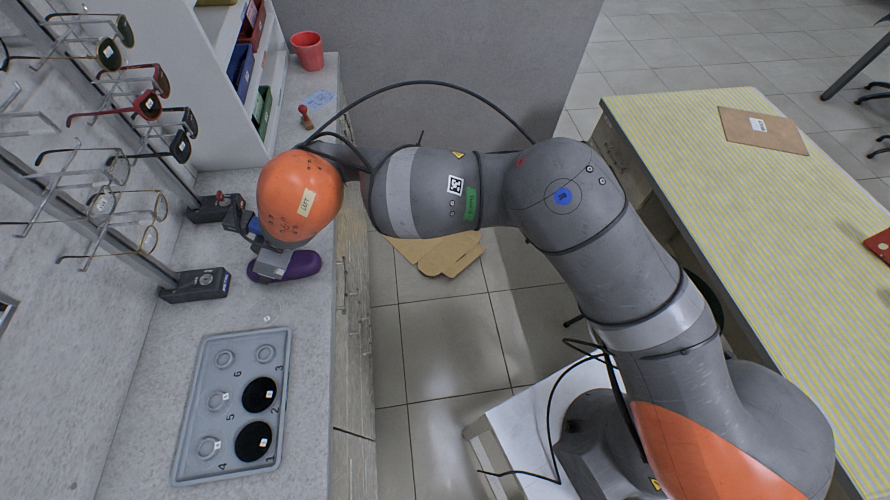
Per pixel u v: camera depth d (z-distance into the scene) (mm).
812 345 848
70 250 574
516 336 1606
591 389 825
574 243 366
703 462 387
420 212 447
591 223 353
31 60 544
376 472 1209
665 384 407
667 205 1102
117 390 633
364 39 1366
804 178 1162
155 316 738
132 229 709
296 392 663
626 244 365
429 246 1860
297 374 681
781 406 409
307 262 770
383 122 1708
